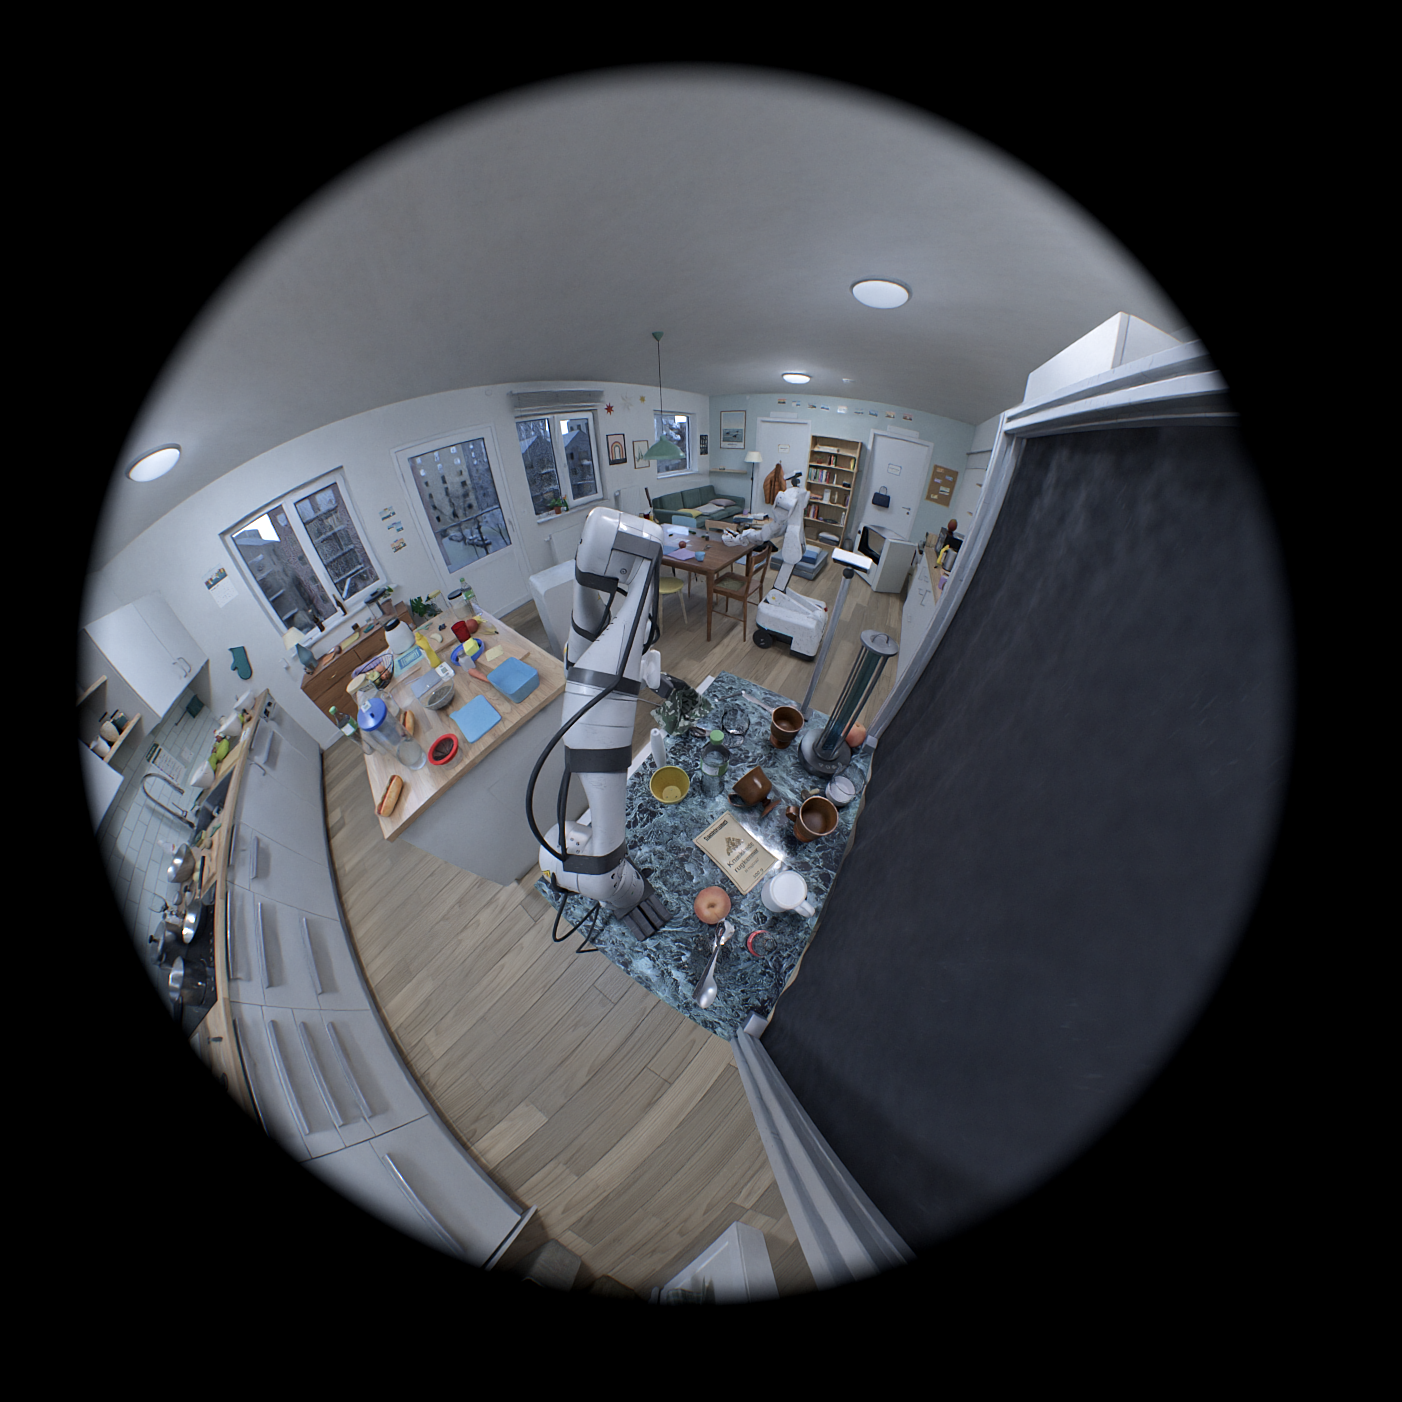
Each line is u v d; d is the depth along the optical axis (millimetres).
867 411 3025
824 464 3952
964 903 178
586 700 312
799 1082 171
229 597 675
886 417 2913
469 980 837
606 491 3671
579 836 336
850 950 320
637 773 807
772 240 420
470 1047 594
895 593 3498
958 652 447
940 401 1887
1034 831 138
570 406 2572
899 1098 72
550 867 308
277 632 1131
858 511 4116
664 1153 357
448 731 877
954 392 1484
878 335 1022
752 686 1041
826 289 690
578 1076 602
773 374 2487
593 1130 416
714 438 4707
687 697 903
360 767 1652
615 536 316
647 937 488
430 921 1004
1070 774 121
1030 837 140
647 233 403
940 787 344
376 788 684
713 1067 663
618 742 328
